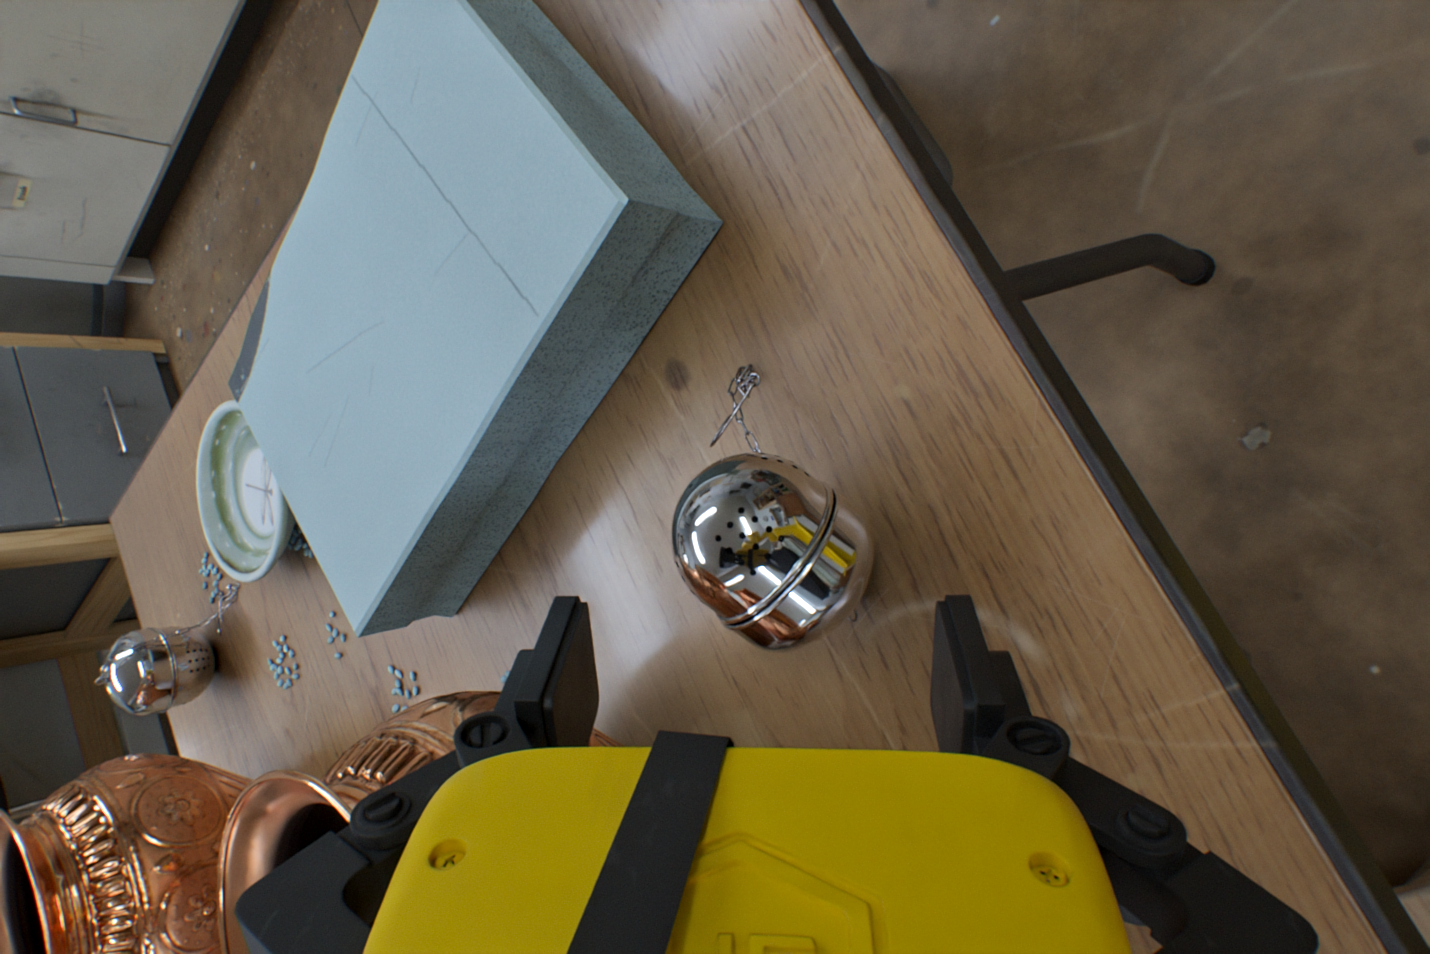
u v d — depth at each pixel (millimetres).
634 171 307
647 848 128
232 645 576
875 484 292
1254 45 852
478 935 122
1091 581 253
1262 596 880
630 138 327
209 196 2128
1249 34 854
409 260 352
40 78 1740
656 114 336
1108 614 251
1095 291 953
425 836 139
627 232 296
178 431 602
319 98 1818
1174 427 916
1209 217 885
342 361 384
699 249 324
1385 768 830
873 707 298
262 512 520
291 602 526
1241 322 874
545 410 346
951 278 272
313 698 519
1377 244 807
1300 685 866
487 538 396
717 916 122
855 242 290
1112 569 250
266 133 1952
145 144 1963
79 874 439
